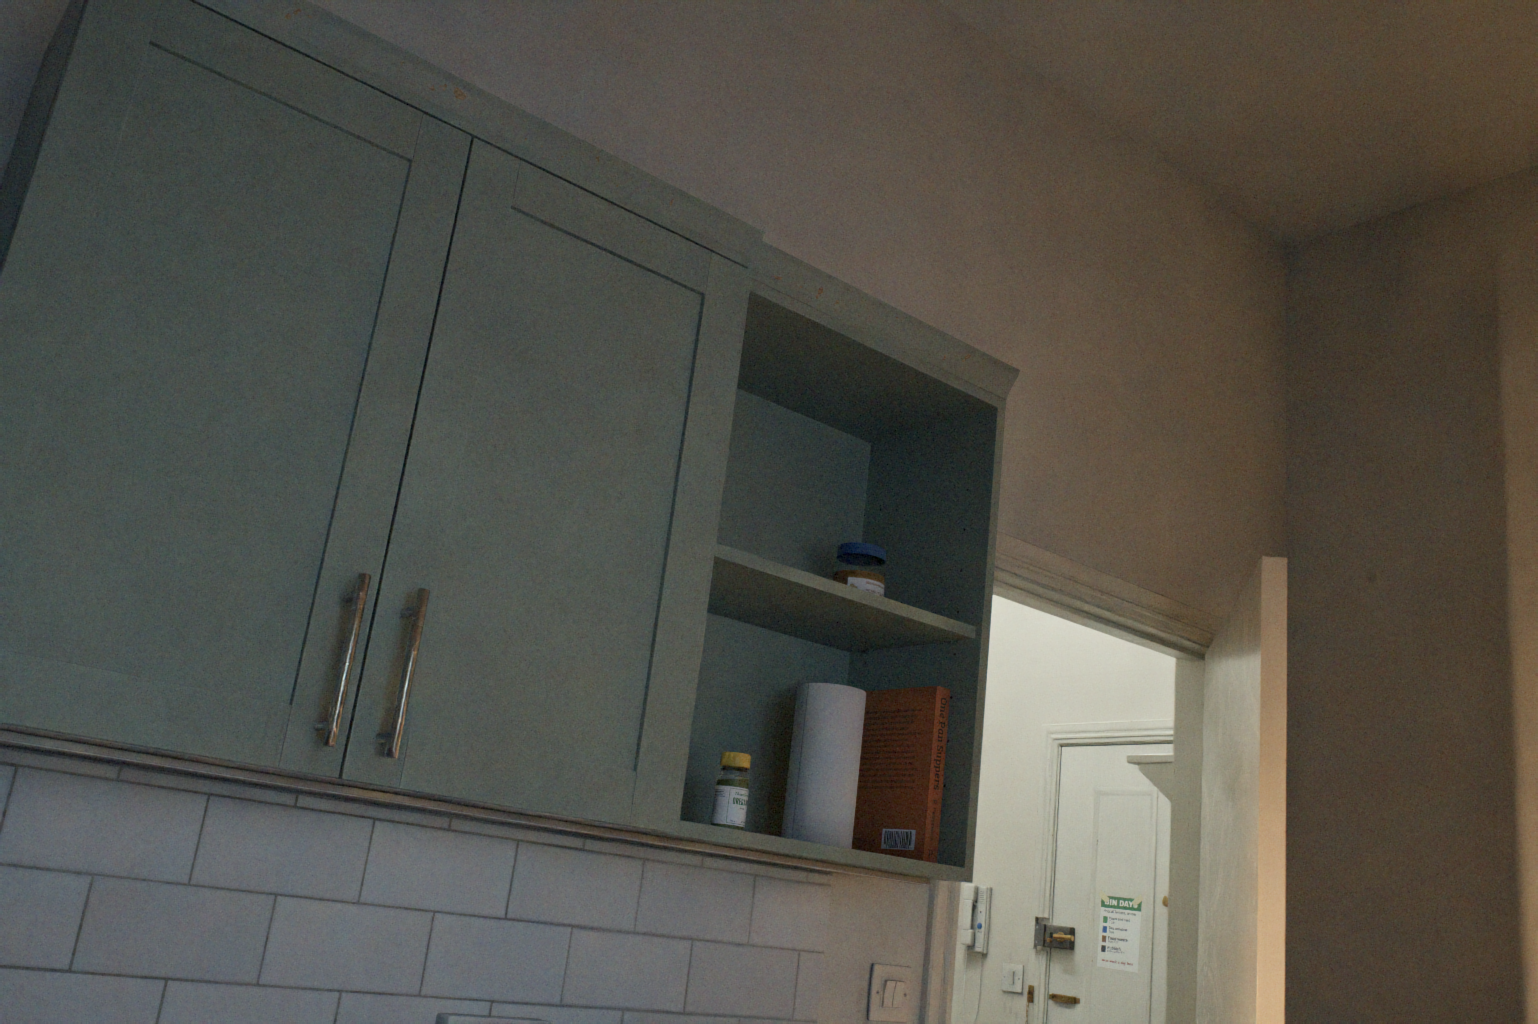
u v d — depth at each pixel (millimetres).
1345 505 2987
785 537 2095
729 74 2202
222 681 1243
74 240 1213
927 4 2559
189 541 1244
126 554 1207
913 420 2124
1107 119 2883
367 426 1365
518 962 1712
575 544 1508
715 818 1695
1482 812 2582
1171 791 2870
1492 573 2692
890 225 2394
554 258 1551
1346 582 2935
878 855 1739
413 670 1309
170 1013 1446
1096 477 2662
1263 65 2650
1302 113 2782
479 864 1700
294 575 1301
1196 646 2807
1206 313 3019
